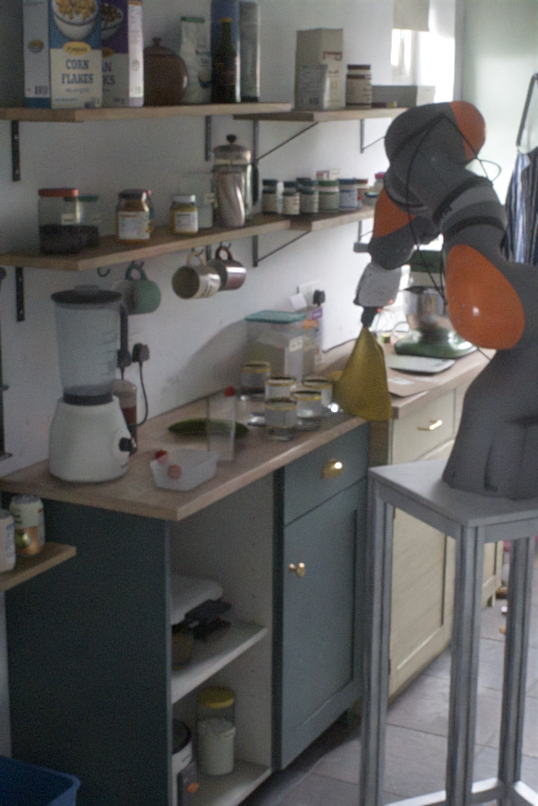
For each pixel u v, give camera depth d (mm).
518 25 5034
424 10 5002
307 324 3913
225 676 3357
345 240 4399
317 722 3527
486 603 4659
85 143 3092
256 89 3464
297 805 3385
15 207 2896
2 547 2647
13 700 3056
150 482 2915
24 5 2722
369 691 2995
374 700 2996
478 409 2735
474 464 2738
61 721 3004
